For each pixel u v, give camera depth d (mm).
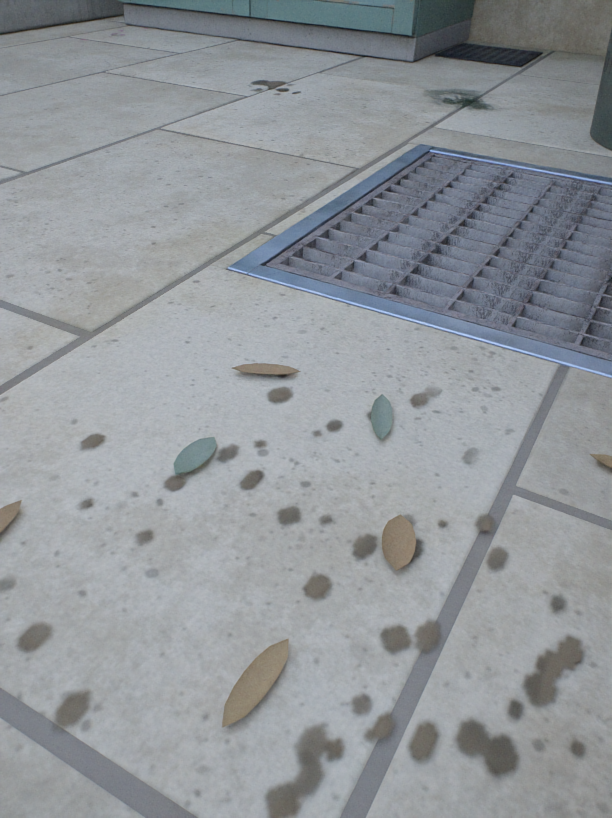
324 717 360
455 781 337
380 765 344
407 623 409
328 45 1899
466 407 586
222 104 1406
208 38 2025
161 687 371
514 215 970
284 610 414
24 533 457
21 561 438
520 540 467
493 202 1009
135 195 969
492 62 1838
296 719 359
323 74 1662
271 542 457
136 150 1139
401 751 349
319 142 1202
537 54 1946
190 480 503
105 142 1165
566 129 1321
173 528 464
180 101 1411
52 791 329
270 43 1996
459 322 702
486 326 702
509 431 561
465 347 665
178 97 1438
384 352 653
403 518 471
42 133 1197
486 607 422
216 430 550
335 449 536
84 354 634
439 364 639
